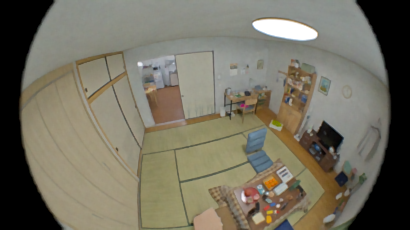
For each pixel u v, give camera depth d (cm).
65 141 48.5
